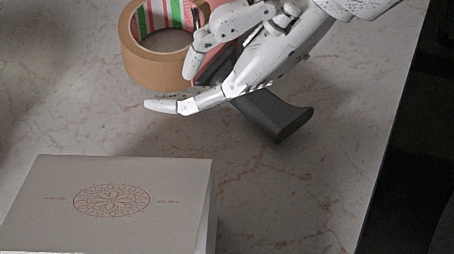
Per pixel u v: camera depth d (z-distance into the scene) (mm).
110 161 1138
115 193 1078
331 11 967
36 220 1031
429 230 2097
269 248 1205
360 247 2085
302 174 1251
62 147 1281
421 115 2229
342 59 1329
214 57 1266
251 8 946
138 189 1085
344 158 1259
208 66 1265
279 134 1231
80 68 1337
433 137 2202
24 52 1352
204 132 1284
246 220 1223
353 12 955
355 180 1244
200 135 1282
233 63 1278
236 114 1295
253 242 1209
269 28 964
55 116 1303
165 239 999
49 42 1359
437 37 2316
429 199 2131
